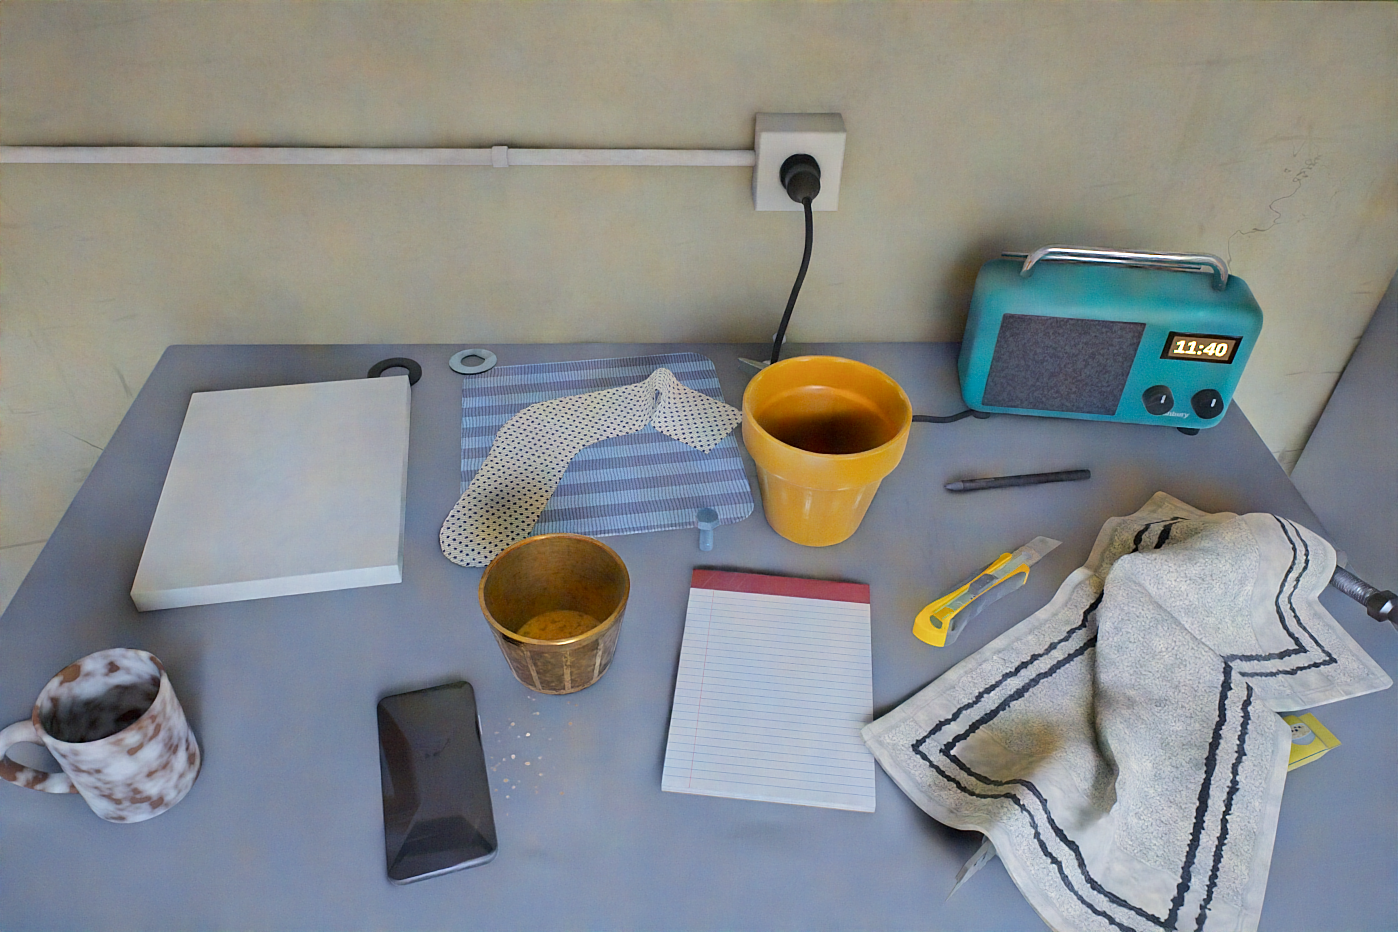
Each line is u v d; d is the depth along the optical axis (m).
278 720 0.783
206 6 0.938
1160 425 1.077
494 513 0.950
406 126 1.015
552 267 1.120
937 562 0.922
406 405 1.043
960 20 0.969
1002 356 1.010
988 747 0.771
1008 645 0.845
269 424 1.015
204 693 0.800
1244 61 1.004
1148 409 1.015
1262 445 1.055
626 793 0.742
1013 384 1.029
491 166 1.045
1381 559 1.174
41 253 1.089
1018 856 0.676
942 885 0.695
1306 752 0.757
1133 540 0.897
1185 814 0.732
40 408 1.216
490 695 0.804
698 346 1.170
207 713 0.786
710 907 0.680
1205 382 1.007
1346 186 1.093
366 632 0.849
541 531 0.938
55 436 1.243
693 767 0.750
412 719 0.775
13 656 0.823
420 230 1.087
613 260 1.118
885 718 0.785
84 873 0.689
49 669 0.814
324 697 0.799
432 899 0.680
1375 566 1.184
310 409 1.034
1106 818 0.694
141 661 0.715
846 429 0.957
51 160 1.005
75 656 0.824
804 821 0.728
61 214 1.061
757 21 0.963
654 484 0.989
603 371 1.126
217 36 0.955
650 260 1.119
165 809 0.720
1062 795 0.706
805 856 0.708
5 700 0.791
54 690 0.692
